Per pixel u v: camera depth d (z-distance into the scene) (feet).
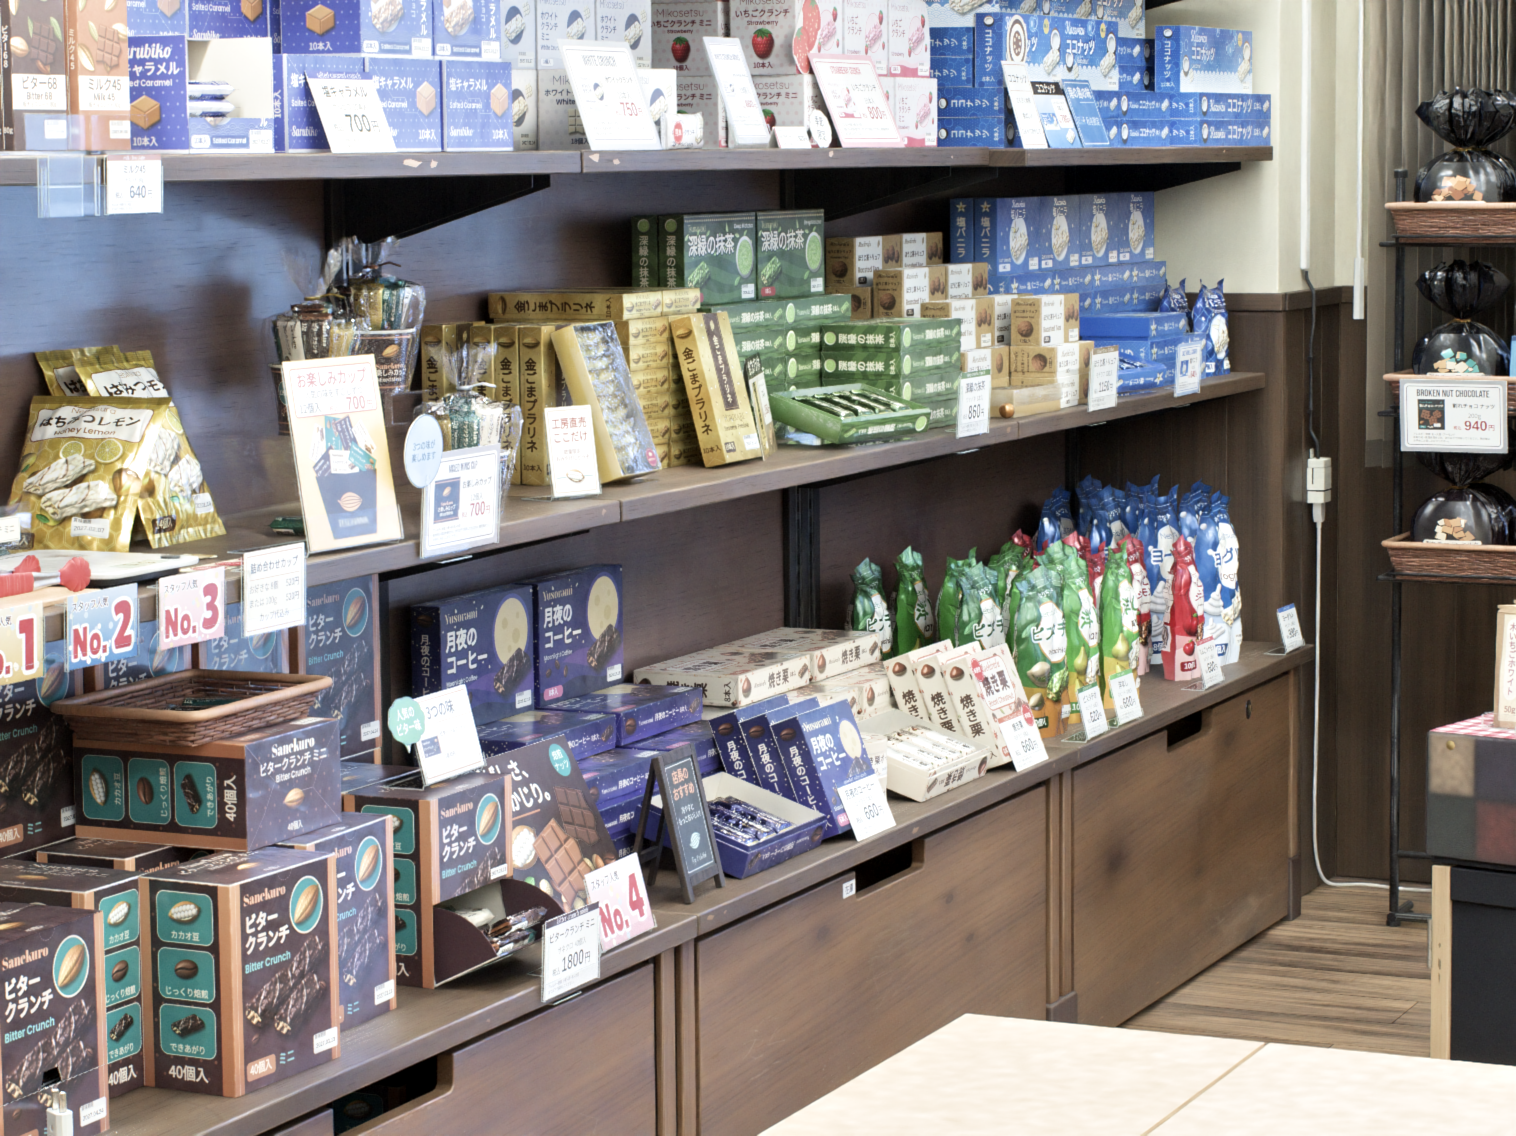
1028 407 16.926
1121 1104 3.845
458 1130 11.737
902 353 15.843
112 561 10.683
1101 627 17.758
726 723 14.526
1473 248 19.890
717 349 14.380
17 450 11.629
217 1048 10.608
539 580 14.501
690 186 15.931
